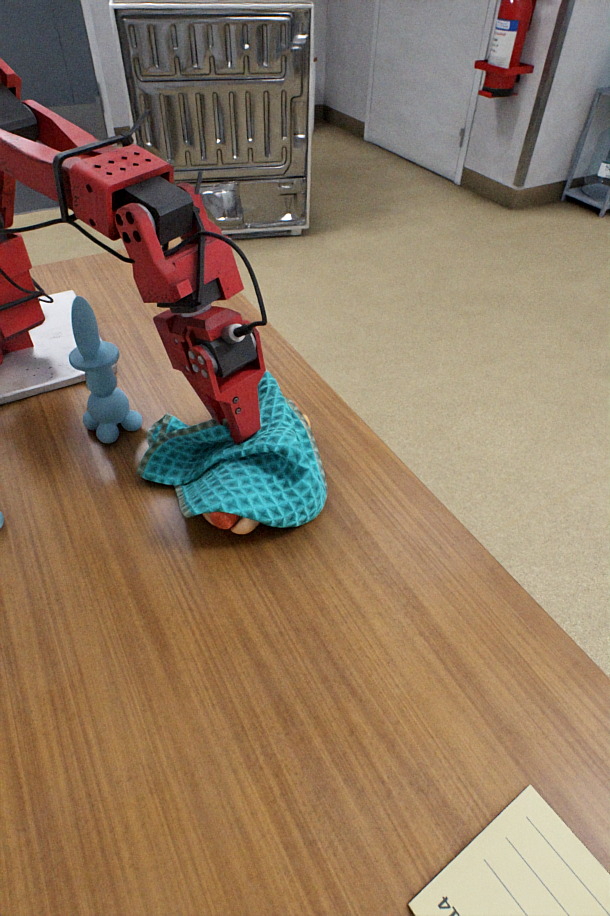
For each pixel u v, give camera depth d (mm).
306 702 317
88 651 336
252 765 293
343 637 346
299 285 2350
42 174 332
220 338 345
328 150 3701
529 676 331
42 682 322
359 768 293
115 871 259
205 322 341
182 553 388
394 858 265
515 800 282
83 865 261
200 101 2243
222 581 373
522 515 1469
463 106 3060
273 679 326
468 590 372
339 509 420
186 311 349
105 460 452
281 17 2111
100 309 622
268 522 373
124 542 394
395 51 3366
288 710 314
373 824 275
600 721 313
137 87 2161
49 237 2638
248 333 327
